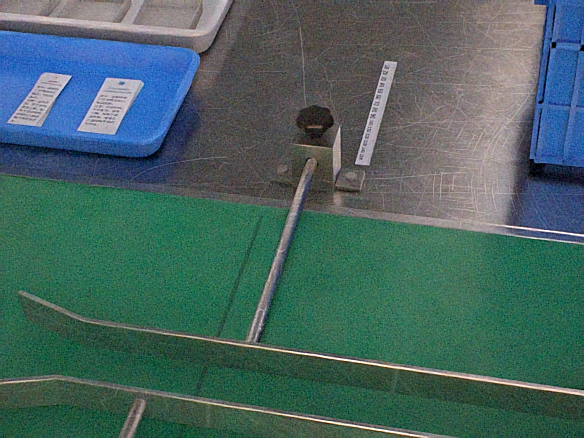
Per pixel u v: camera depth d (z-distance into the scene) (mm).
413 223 905
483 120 1004
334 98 1039
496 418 755
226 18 1151
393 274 861
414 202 925
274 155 980
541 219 903
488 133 990
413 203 925
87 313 845
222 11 1098
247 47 1109
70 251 897
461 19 1130
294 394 778
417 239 889
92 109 1031
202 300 849
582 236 885
